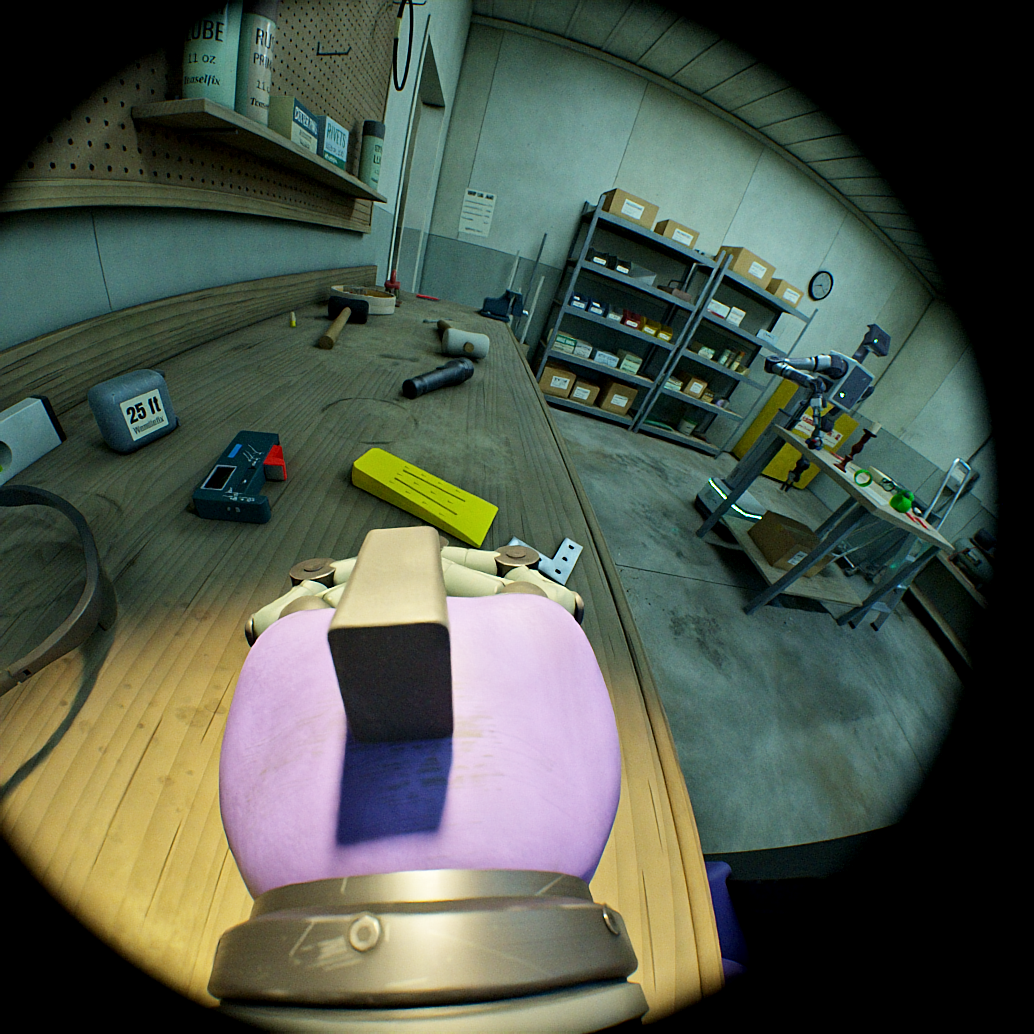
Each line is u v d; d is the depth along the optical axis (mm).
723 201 2094
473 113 1938
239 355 493
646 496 2255
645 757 172
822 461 1219
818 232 2032
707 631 1394
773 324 2680
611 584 283
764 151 1739
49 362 256
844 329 2533
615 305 2845
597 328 3009
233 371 443
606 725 57
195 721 140
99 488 230
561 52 1566
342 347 611
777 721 1069
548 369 2956
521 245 2596
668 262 2522
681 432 3345
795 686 1219
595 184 2203
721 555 1911
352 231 1038
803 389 1615
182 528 225
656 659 1227
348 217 910
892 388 2603
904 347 2417
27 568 163
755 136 1675
